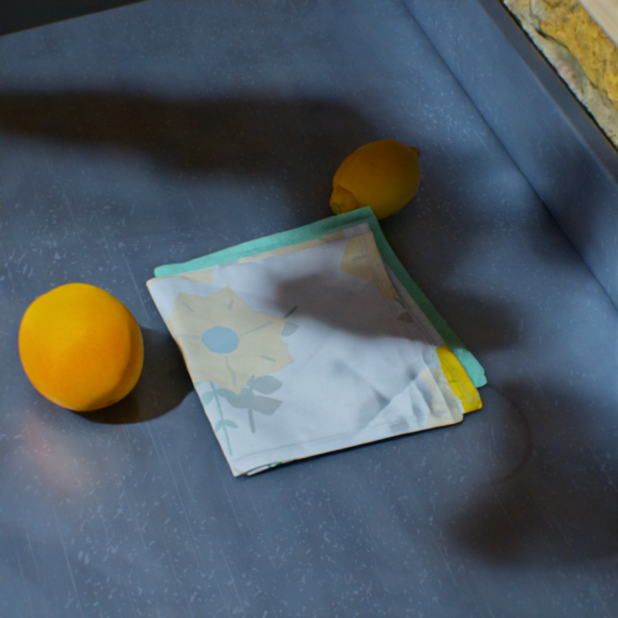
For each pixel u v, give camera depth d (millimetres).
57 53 931
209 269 780
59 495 668
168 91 916
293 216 840
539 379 765
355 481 697
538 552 679
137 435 701
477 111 943
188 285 767
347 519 679
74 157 854
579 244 842
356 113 924
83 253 793
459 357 764
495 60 905
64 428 699
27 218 809
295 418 711
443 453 718
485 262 831
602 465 725
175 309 751
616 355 787
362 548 668
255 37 975
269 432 701
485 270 826
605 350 788
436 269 821
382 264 803
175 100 910
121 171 850
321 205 850
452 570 665
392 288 792
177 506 672
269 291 777
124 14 975
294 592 645
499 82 905
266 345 746
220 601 636
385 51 982
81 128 876
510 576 667
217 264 792
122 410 712
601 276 823
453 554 672
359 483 696
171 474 686
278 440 699
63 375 666
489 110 926
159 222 821
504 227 857
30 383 717
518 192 884
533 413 746
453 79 967
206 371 725
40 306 678
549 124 851
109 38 952
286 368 736
